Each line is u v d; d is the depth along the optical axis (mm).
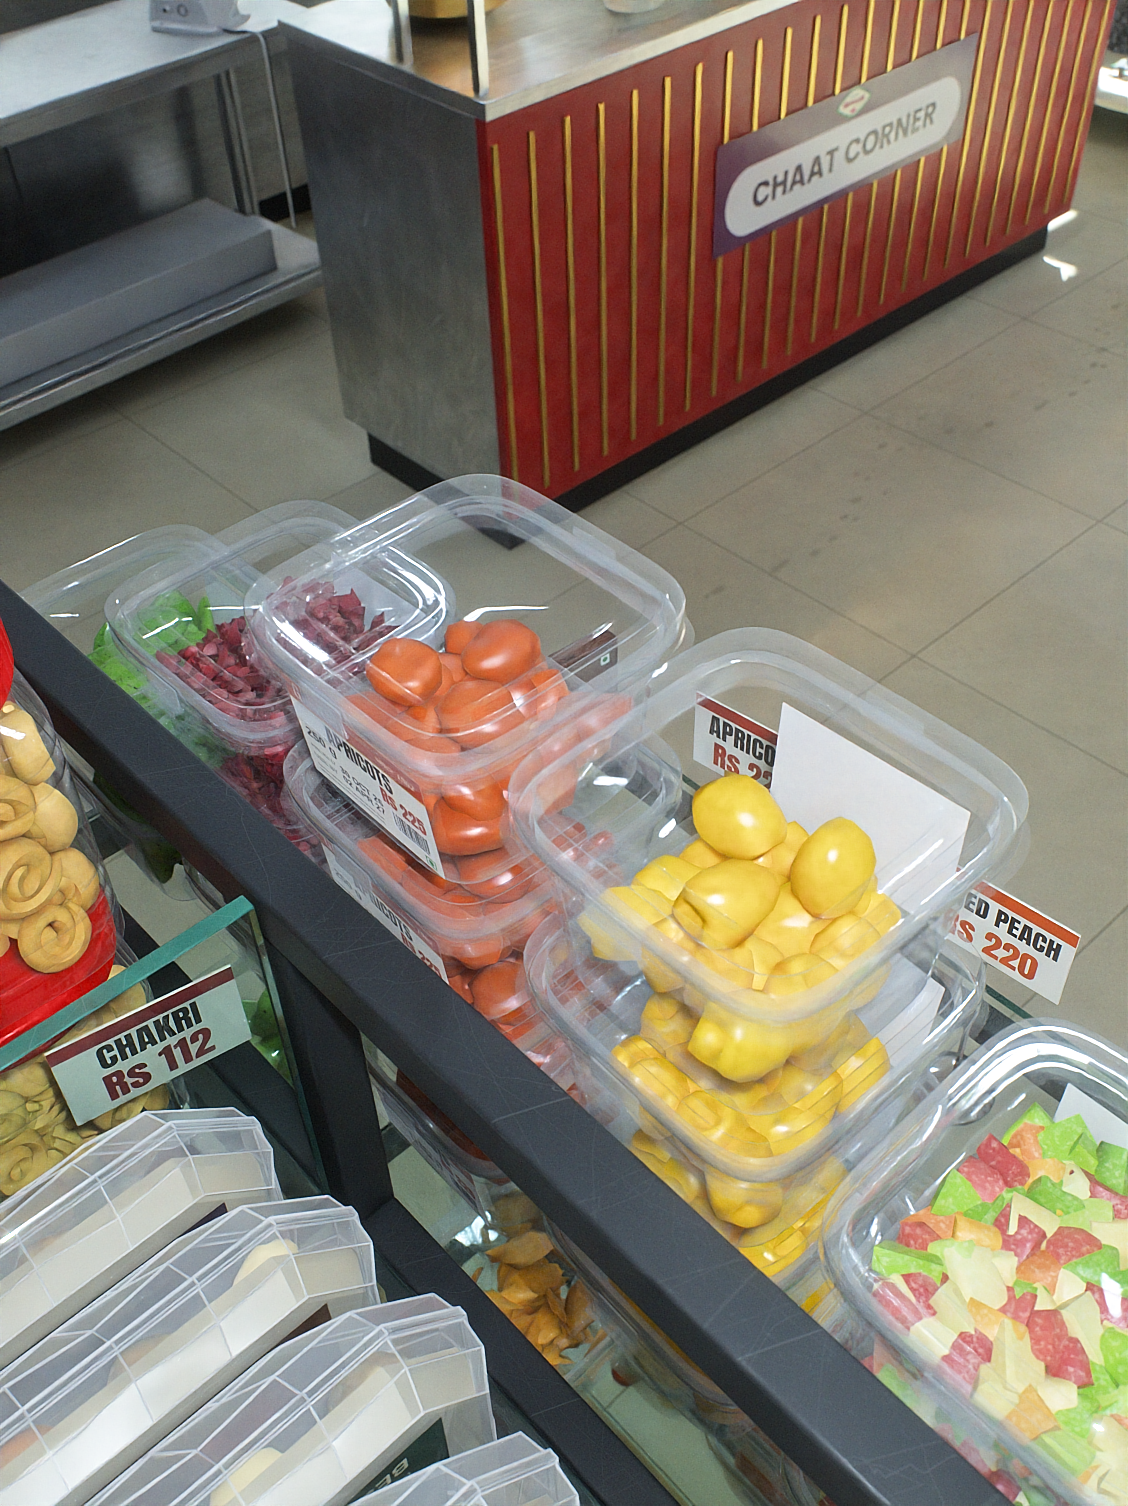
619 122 2595
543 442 2870
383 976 474
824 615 2847
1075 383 3420
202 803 533
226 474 3267
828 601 2878
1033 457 3210
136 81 3078
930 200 3365
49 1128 620
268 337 3704
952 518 3060
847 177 3107
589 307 2776
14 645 601
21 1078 585
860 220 3222
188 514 3161
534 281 2645
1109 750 2558
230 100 3665
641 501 3142
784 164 2948
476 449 2895
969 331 3609
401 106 2538
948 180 3375
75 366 3323
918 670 2724
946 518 3061
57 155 3583
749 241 2992
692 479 3195
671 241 2840
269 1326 444
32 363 3287
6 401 3224
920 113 3169
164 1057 558
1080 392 3391
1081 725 2604
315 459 3299
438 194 2582
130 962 748
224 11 3223
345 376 3137
